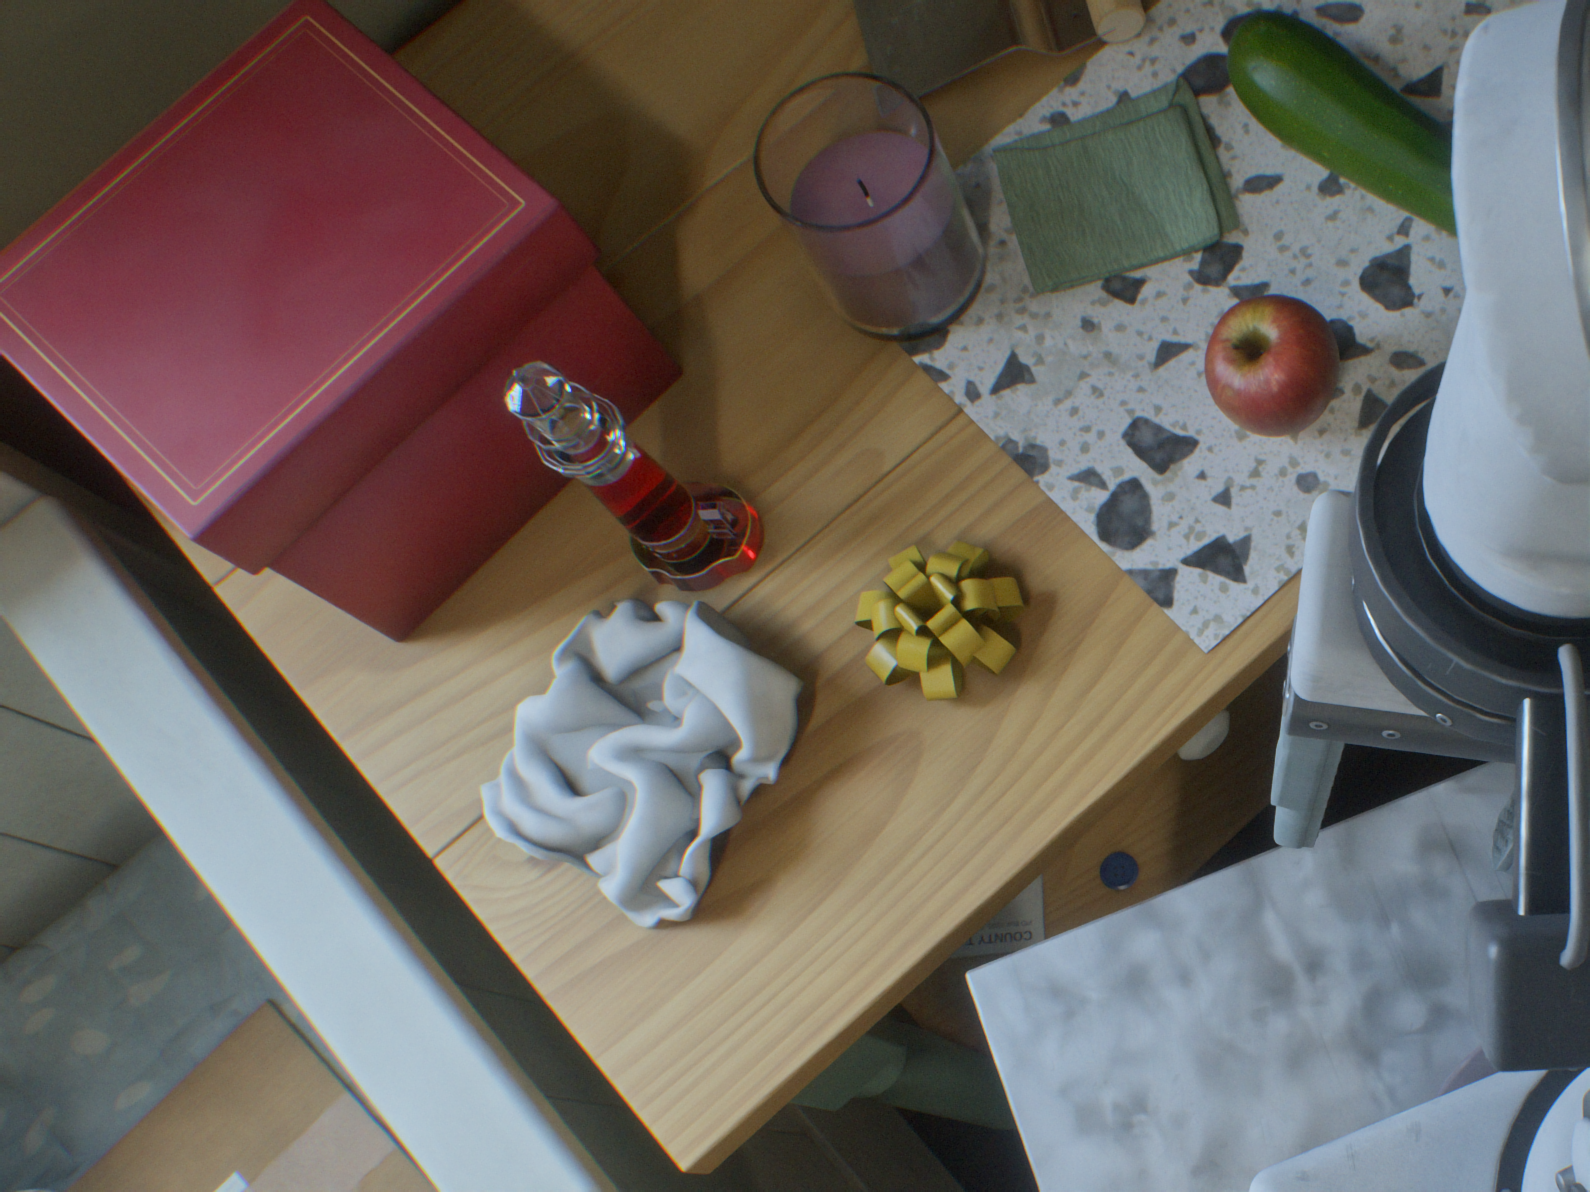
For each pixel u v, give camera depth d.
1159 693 0.706
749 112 0.794
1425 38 0.781
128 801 0.966
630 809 0.686
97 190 0.646
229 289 0.630
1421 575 0.271
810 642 0.721
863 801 0.701
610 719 0.698
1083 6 0.784
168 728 0.728
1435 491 0.252
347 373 0.618
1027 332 0.753
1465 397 0.227
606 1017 0.683
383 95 0.649
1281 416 0.688
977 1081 1.050
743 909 0.692
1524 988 0.252
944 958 0.703
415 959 0.697
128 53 0.737
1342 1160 0.457
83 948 0.949
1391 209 0.758
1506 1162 0.452
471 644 0.730
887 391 0.751
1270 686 1.277
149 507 0.758
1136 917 0.667
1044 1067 0.653
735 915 0.691
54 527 0.758
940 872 0.691
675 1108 0.671
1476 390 0.222
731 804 0.672
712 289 0.770
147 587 0.835
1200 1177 0.639
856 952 0.684
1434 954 0.656
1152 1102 0.647
